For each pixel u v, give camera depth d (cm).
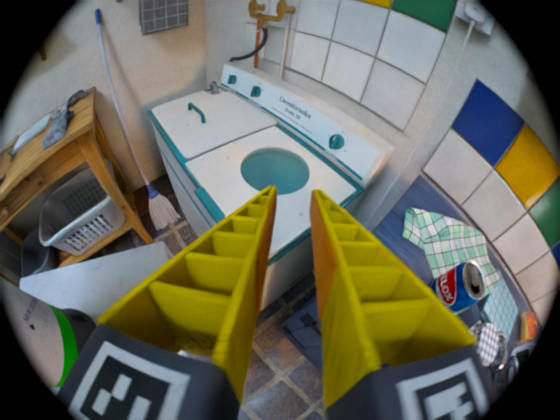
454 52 25.3
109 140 96.4
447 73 30.0
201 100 70.5
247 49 73.9
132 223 93.6
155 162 134.4
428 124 37.9
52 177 46.3
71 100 52.4
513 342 20.0
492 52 17.4
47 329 11.2
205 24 84.4
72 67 50.0
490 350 14.3
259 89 64.6
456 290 18.6
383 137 54.6
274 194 10.3
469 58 23.2
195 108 60.2
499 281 28.6
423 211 37.6
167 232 120.9
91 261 28.7
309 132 58.5
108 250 106.3
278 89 60.2
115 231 97.4
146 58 79.1
